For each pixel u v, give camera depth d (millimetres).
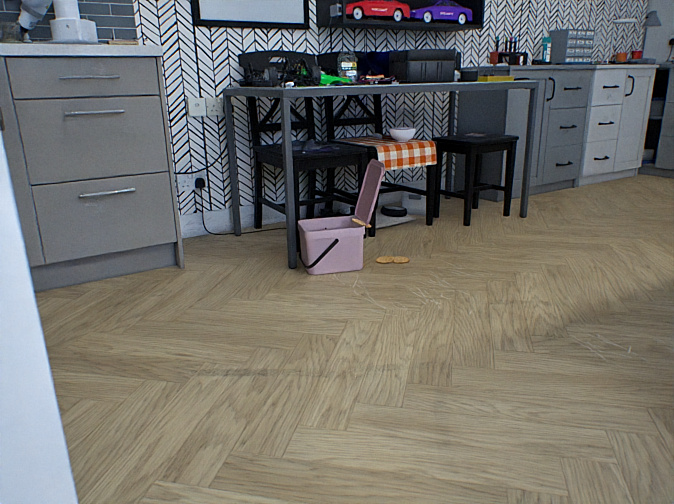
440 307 1894
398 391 1395
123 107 2040
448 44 3396
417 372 1482
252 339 1687
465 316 1820
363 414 1303
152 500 1048
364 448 1184
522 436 1213
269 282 2154
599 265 2275
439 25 2993
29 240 1983
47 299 2027
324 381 1447
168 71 2543
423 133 3471
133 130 2079
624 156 4025
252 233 2839
